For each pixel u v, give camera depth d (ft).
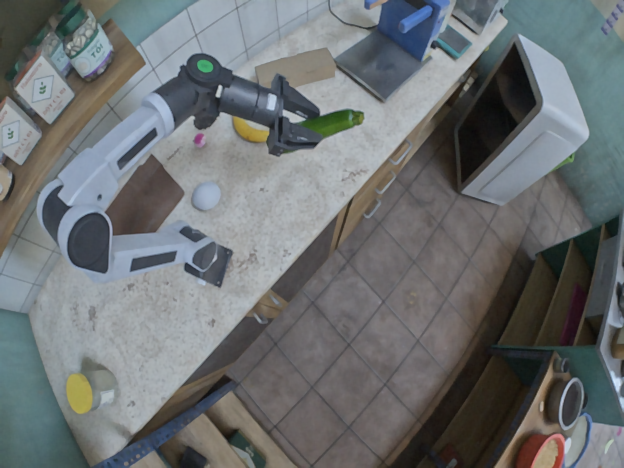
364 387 4.272
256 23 2.308
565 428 1.959
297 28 2.759
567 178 5.269
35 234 1.601
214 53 2.205
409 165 5.426
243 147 2.286
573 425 2.051
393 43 2.581
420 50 2.394
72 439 1.504
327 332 4.542
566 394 2.178
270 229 2.080
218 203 2.142
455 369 4.302
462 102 5.989
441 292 4.710
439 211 5.144
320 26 2.769
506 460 2.216
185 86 0.957
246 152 2.272
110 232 0.768
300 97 1.425
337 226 2.994
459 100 6.004
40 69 0.696
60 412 1.576
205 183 1.985
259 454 3.489
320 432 4.063
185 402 2.948
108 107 1.677
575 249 3.491
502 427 3.520
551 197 5.280
